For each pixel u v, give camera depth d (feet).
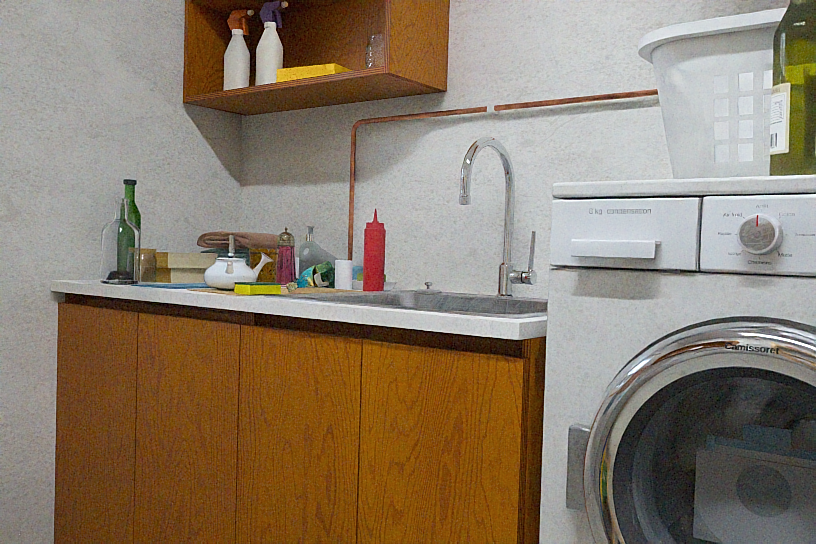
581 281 3.681
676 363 3.257
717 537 3.460
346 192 7.300
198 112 7.742
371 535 4.554
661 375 3.299
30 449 6.527
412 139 6.831
